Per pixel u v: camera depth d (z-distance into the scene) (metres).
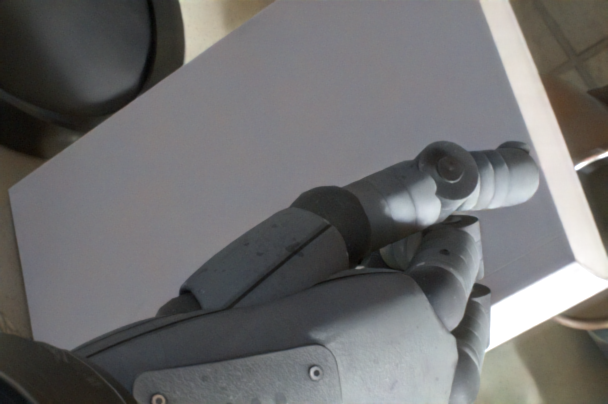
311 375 0.277
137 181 0.487
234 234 0.455
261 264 0.289
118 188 0.492
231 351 0.274
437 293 0.299
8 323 0.492
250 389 0.272
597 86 0.812
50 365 0.245
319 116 0.447
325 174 0.439
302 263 0.291
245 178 0.458
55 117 0.533
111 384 0.256
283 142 0.453
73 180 0.506
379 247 0.313
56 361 0.247
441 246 0.319
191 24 0.683
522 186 0.327
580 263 0.383
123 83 0.587
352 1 0.451
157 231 0.476
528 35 0.814
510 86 0.407
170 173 0.479
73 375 0.245
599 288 0.397
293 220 0.299
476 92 0.414
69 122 0.536
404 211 0.312
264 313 0.282
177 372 0.269
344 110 0.442
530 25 0.811
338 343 0.283
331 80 0.448
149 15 0.630
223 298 0.284
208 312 0.282
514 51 0.425
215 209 0.463
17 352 0.247
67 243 0.500
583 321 0.598
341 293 0.289
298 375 0.277
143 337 0.274
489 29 0.417
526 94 0.414
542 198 0.391
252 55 0.470
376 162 0.429
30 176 0.521
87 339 0.482
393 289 0.294
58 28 0.570
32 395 0.237
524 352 0.792
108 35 0.595
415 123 0.424
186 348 0.273
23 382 0.239
